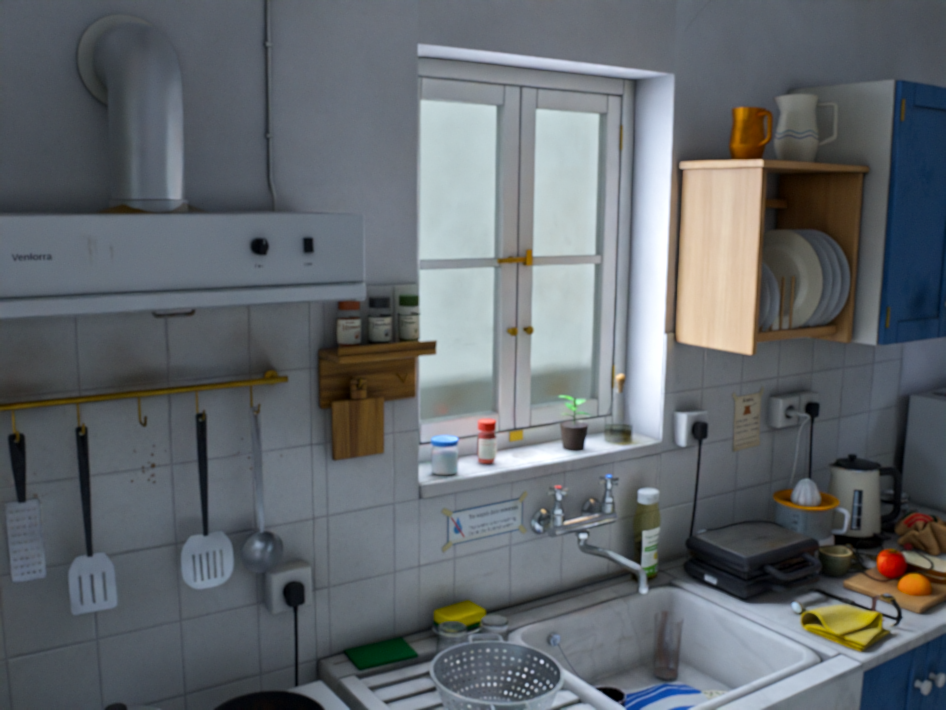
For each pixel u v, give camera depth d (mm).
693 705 1997
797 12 2399
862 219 2270
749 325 2103
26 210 1469
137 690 1673
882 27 2607
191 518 1685
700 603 2167
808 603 2154
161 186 1410
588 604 2148
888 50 2637
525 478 2091
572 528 2103
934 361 3000
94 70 1482
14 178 1452
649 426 2360
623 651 2188
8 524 1455
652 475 2328
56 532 1556
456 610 1981
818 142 2238
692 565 2285
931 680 2084
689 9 2188
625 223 2344
